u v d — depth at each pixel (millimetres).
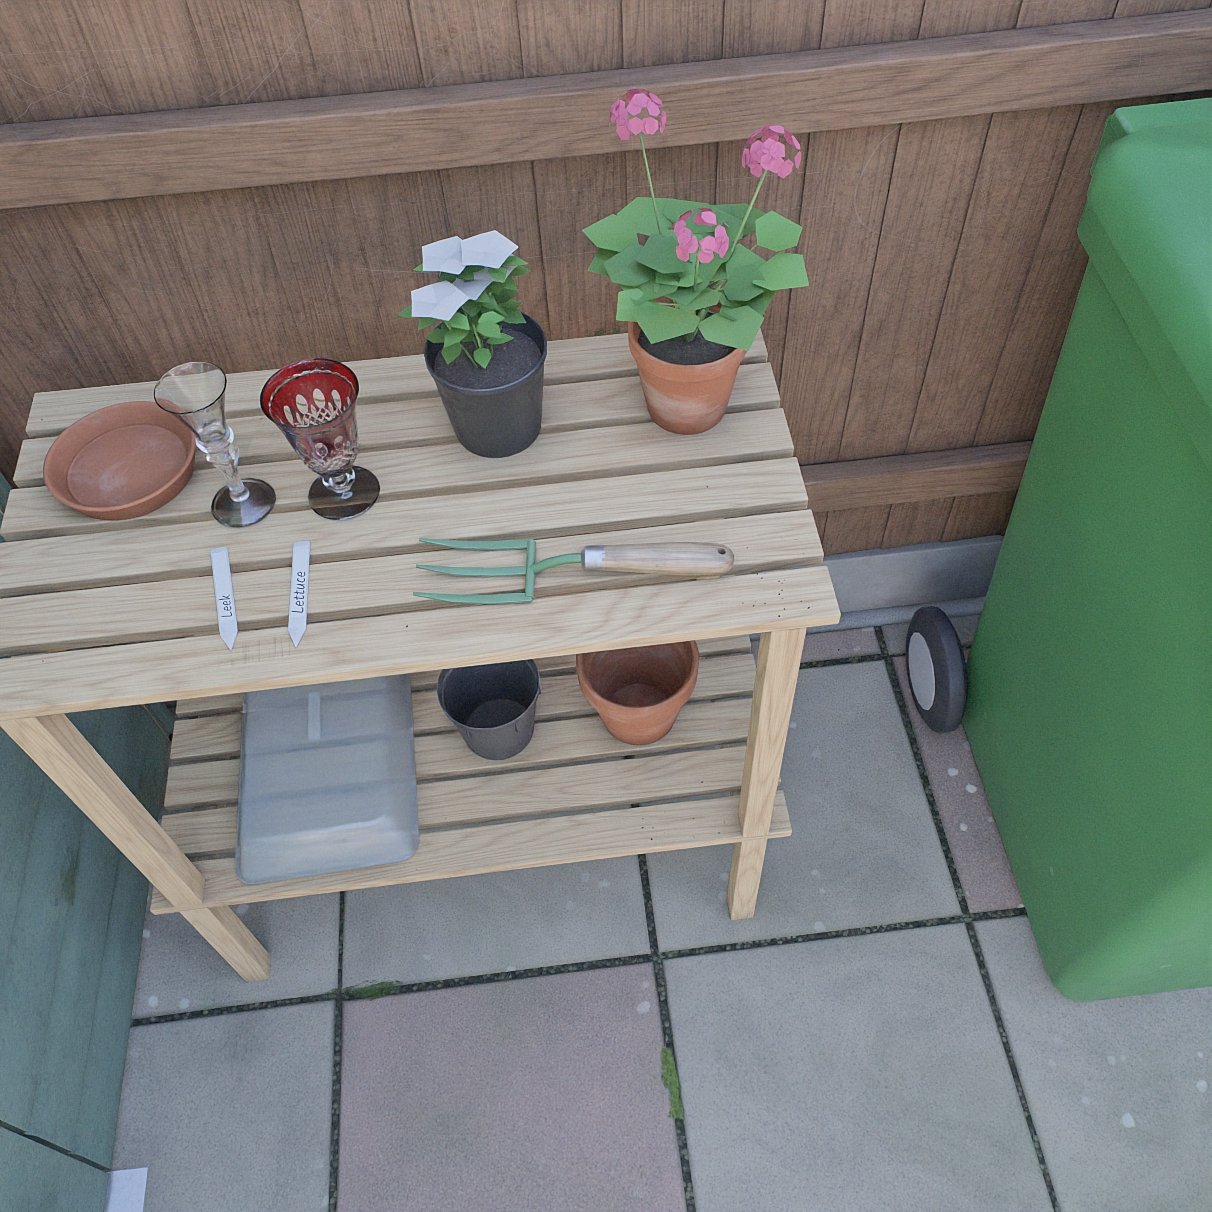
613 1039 1591
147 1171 1516
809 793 1796
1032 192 1336
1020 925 1665
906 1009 1602
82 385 1404
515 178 1242
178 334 1360
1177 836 1143
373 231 1273
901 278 1415
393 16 1090
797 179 1285
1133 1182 1471
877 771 1814
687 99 1149
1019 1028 1583
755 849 1475
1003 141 1274
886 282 1416
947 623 1736
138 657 1048
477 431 1138
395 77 1137
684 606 1060
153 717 1814
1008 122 1256
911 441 1661
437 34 1106
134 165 1140
